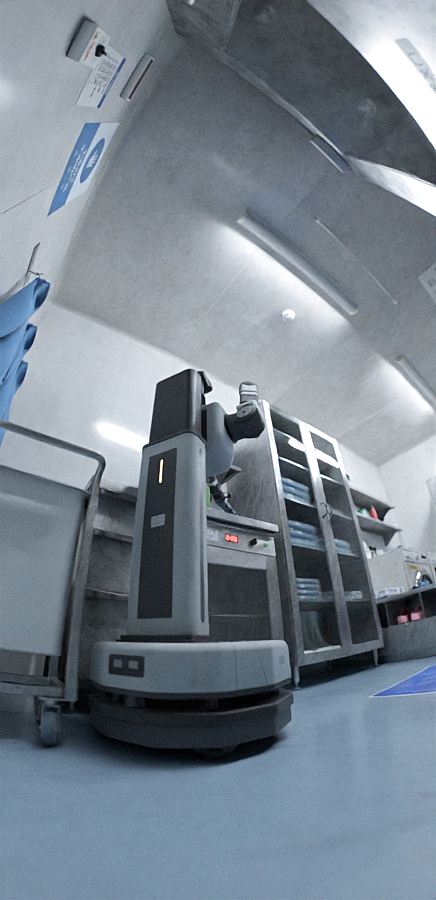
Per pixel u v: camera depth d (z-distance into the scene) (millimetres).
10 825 177
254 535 1561
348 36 248
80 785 312
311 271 2021
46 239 1208
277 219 1761
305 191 1595
